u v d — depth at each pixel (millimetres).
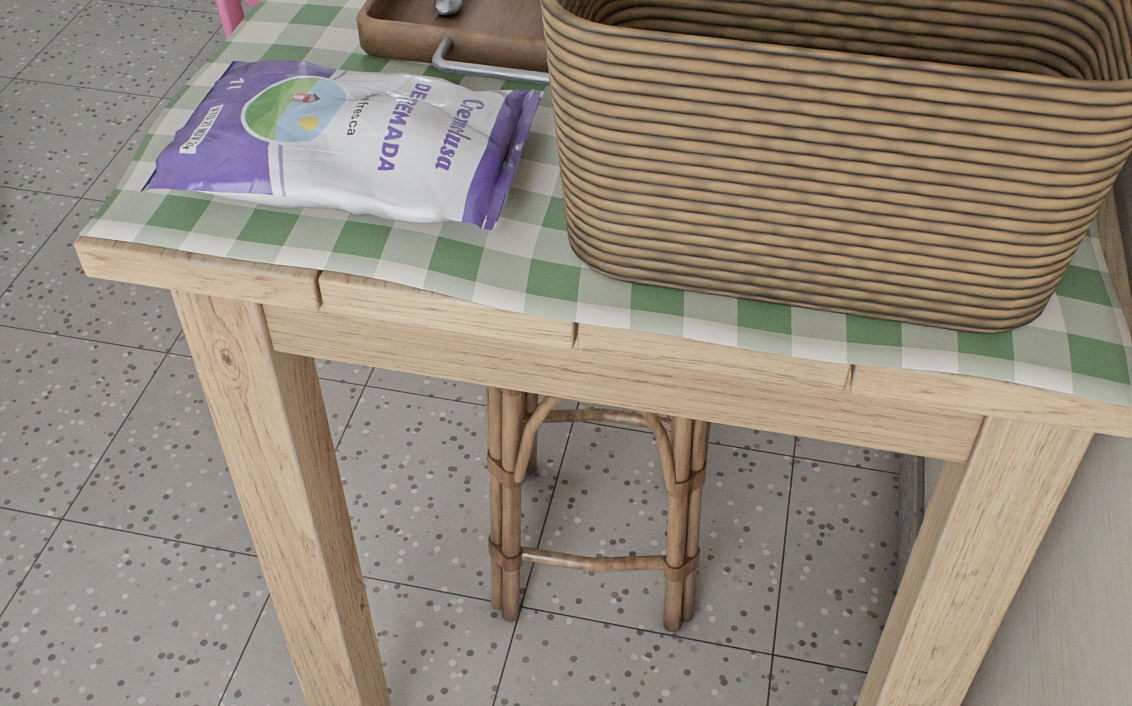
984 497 731
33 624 1383
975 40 681
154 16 2354
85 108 2127
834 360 633
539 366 743
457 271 683
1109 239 707
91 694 1320
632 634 1375
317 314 754
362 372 1669
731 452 1567
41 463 1552
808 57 535
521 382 758
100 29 2319
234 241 702
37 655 1354
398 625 1383
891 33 689
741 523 1486
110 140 2059
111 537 1470
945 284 620
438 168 693
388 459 1558
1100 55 635
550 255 693
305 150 700
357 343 765
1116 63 605
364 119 703
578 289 673
